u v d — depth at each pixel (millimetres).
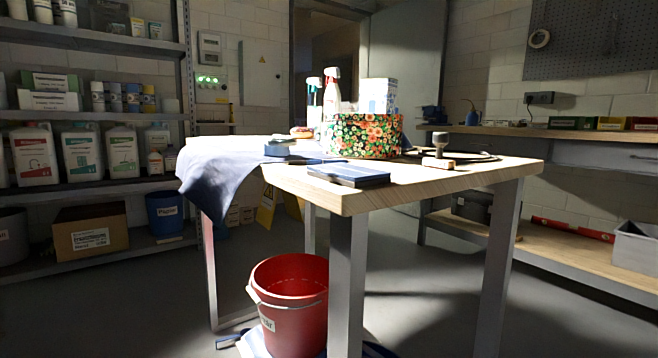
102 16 1795
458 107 2502
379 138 635
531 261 1607
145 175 1982
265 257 1979
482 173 528
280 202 2885
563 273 1493
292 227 2530
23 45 1730
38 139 1577
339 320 445
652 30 1568
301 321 871
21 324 1311
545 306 1503
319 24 5098
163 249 1910
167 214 2011
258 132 2642
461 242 2276
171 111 1991
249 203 2702
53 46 1784
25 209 1723
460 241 2294
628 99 1672
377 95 834
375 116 624
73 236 1670
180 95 2219
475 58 2346
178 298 1511
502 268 726
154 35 1759
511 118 2170
